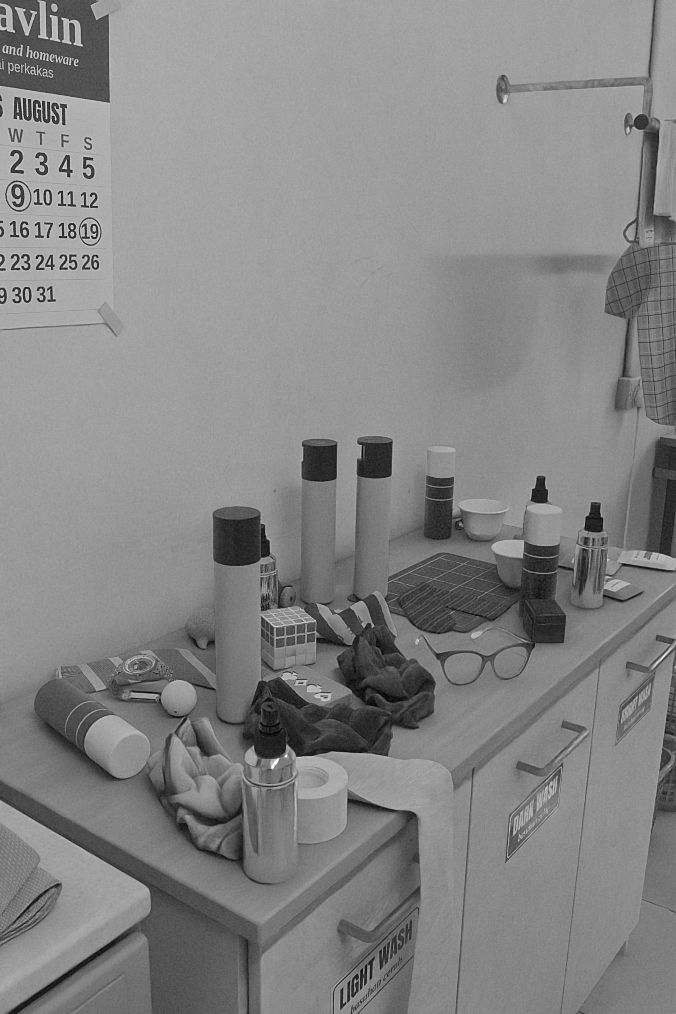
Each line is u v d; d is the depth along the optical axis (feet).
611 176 7.984
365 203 5.355
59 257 3.810
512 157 6.588
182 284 4.372
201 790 3.087
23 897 2.476
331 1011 3.234
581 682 4.622
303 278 5.044
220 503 4.840
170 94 4.113
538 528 4.714
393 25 5.269
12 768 3.446
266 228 4.750
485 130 6.242
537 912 4.729
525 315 7.157
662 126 5.938
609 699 5.015
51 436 3.943
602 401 8.676
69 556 4.129
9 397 3.749
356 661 4.031
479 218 6.376
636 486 9.826
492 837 4.085
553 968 5.110
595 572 4.966
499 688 4.135
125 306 4.131
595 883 5.434
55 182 3.731
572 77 7.106
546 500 5.475
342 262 5.284
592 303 8.115
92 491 4.168
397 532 6.244
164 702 3.797
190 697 3.802
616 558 5.816
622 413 9.137
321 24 4.799
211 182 4.400
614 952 6.067
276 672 4.249
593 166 7.666
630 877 6.027
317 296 5.163
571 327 7.856
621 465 9.362
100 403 4.117
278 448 5.128
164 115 4.109
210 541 4.830
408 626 4.768
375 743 3.478
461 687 4.139
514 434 7.356
